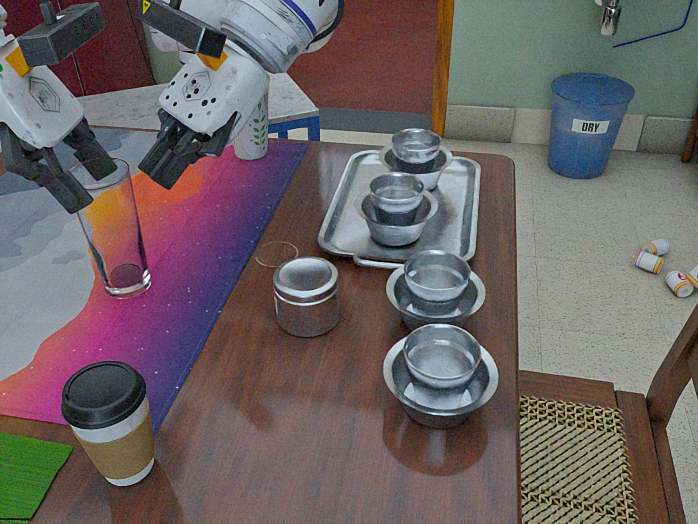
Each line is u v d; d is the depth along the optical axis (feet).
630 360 5.625
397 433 1.993
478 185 3.080
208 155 2.366
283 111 5.162
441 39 8.340
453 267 2.363
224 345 2.319
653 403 3.236
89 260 2.745
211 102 2.312
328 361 2.245
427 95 10.364
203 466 1.912
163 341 2.339
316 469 1.896
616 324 5.994
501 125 8.835
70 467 1.919
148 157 2.426
